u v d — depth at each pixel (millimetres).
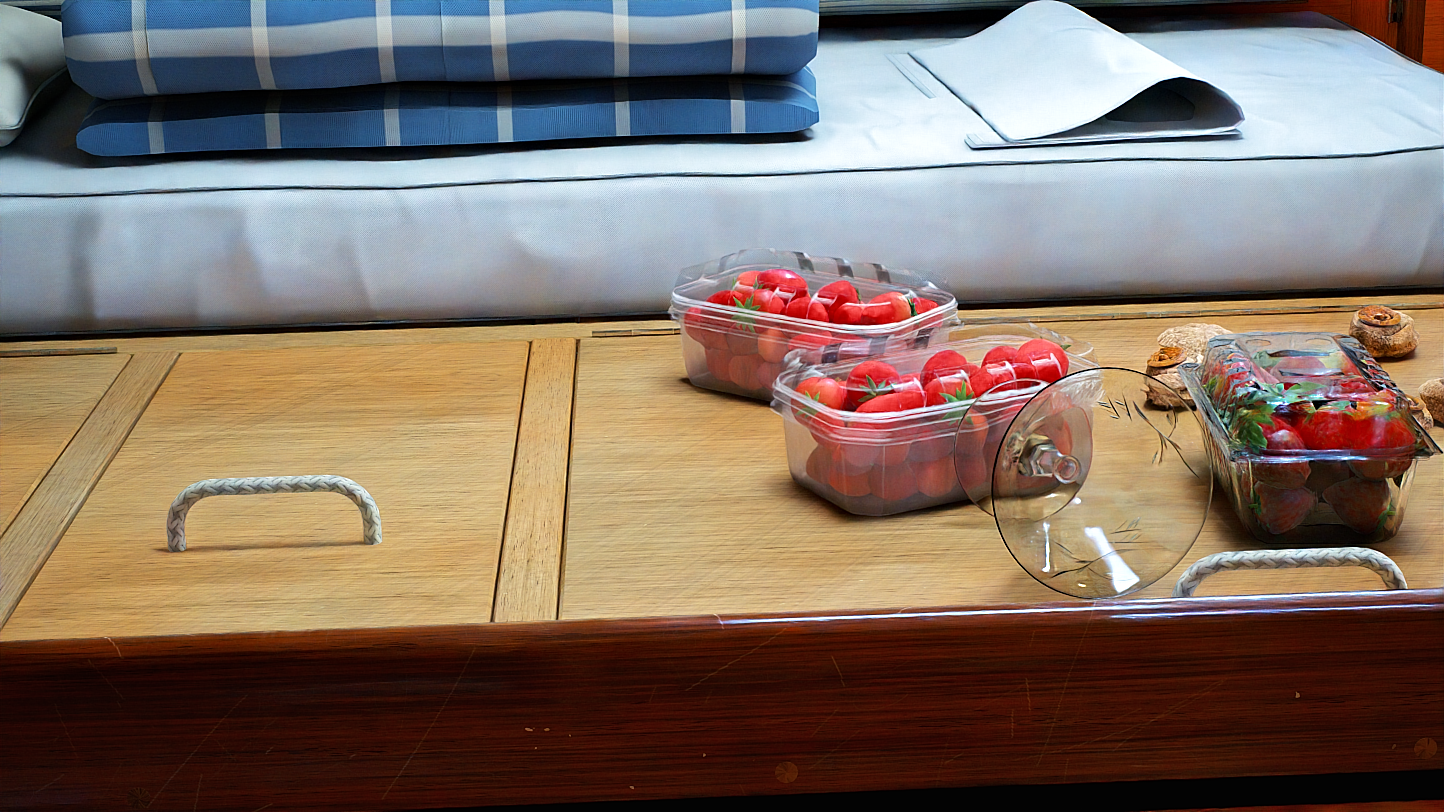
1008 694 1068
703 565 1321
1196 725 1075
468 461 1509
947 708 1068
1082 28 2077
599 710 1063
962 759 1076
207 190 1786
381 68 1796
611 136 1858
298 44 1773
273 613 1271
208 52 1775
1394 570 1207
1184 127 1853
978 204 1801
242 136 1823
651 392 1642
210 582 1317
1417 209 1815
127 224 1783
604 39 1800
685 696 1062
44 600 1298
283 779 1066
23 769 1060
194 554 1360
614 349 1748
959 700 1067
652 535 1369
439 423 1588
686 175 1796
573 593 1286
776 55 1816
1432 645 1068
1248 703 1073
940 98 2011
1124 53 1939
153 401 1653
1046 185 1800
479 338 1787
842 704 1066
